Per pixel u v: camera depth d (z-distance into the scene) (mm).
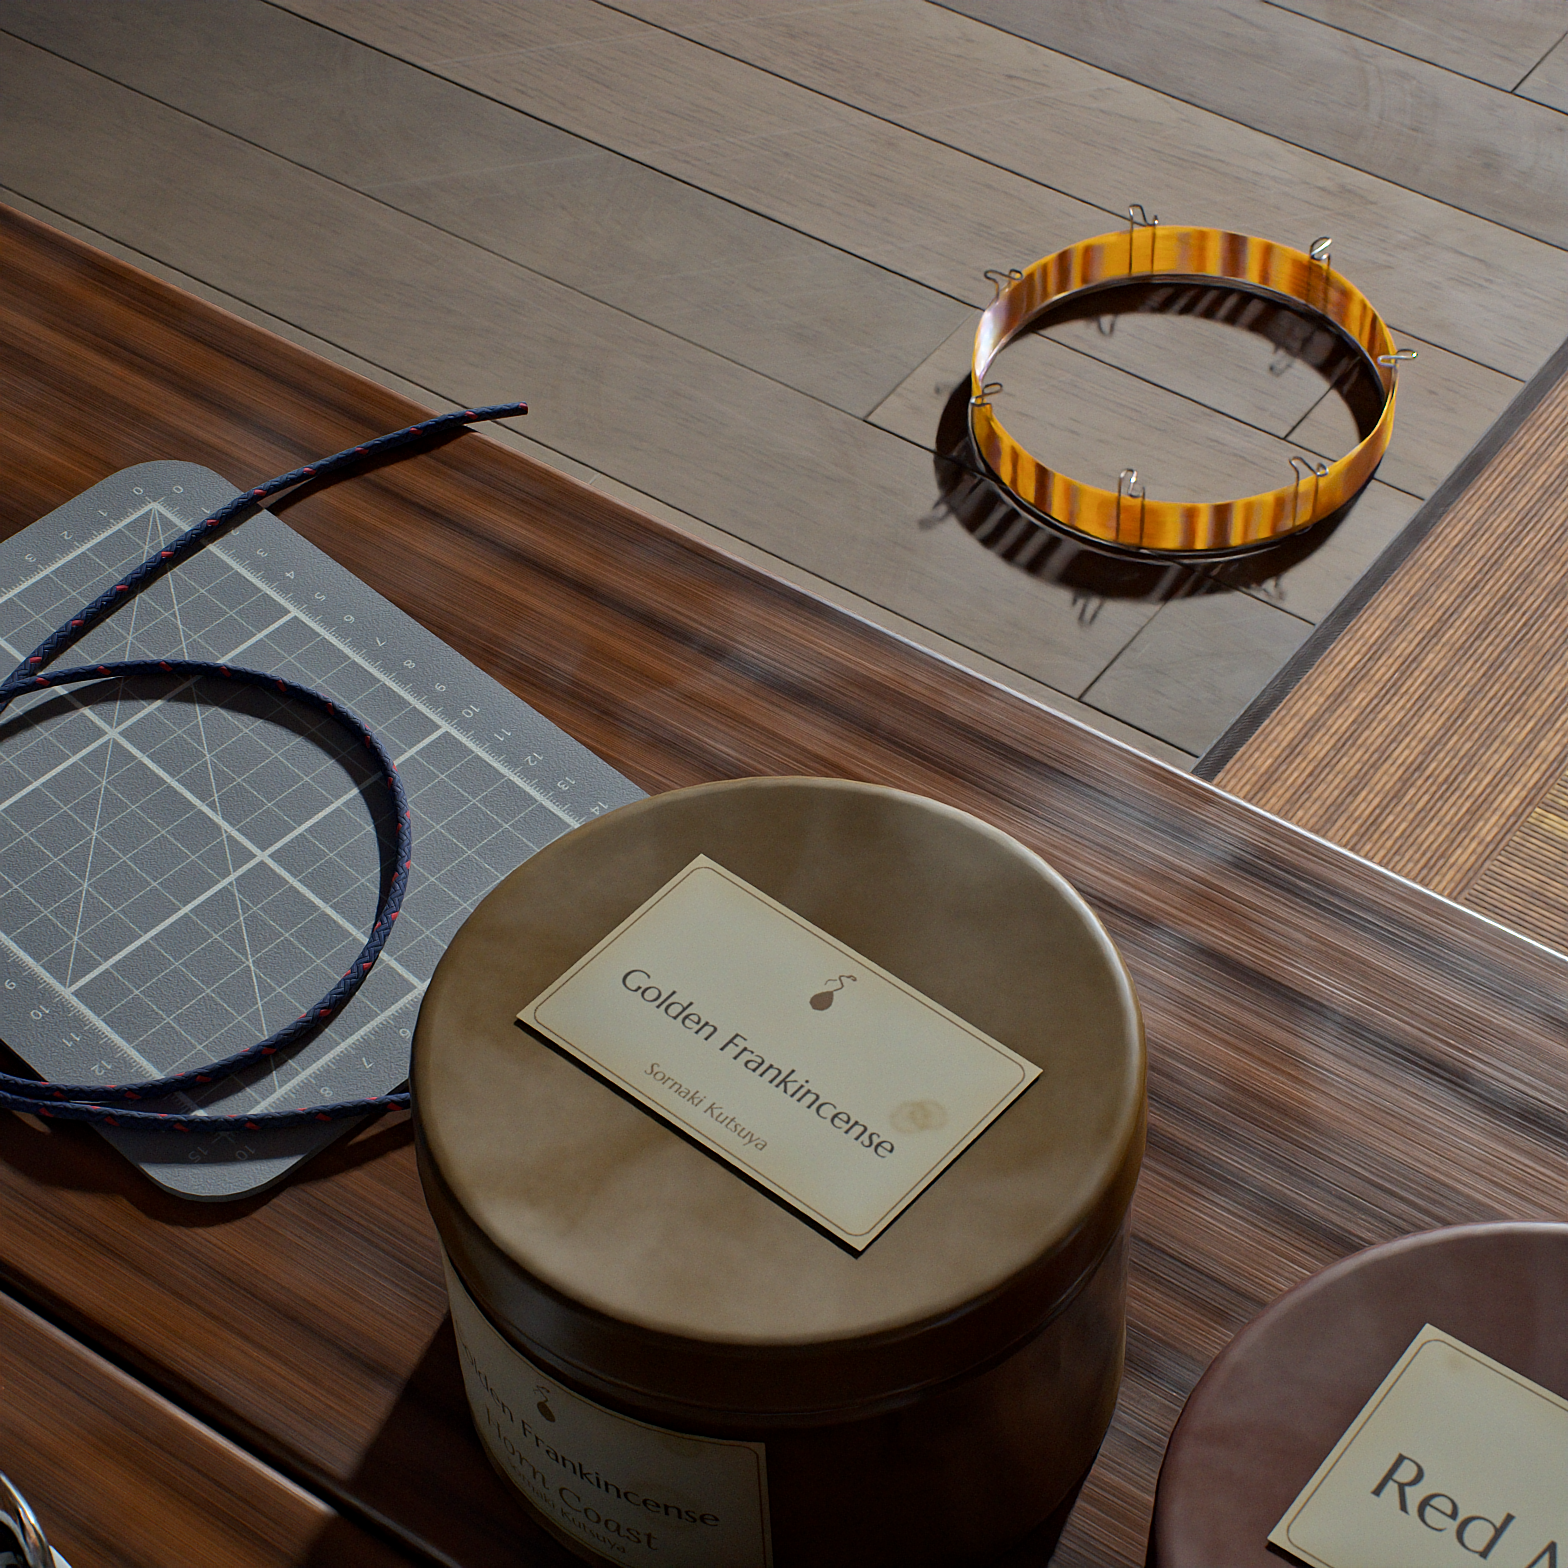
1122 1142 584
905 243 2317
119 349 853
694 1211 578
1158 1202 678
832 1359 561
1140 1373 652
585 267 2312
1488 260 2286
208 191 2376
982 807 746
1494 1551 531
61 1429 652
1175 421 2194
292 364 848
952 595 2099
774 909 620
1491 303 2258
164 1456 647
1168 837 739
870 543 2131
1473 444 2171
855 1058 597
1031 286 2241
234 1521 638
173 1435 650
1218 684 2043
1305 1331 559
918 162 2373
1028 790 749
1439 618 2066
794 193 2355
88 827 747
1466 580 2086
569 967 613
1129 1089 591
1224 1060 700
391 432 831
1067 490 2107
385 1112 698
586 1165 585
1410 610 2071
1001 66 2440
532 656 780
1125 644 2068
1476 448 2162
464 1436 648
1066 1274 579
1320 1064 698
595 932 618
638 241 2328
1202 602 2088
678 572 796
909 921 617
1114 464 2170
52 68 2473
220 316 860
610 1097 594
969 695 768
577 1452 600
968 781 751
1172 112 2400
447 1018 606
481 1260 579
